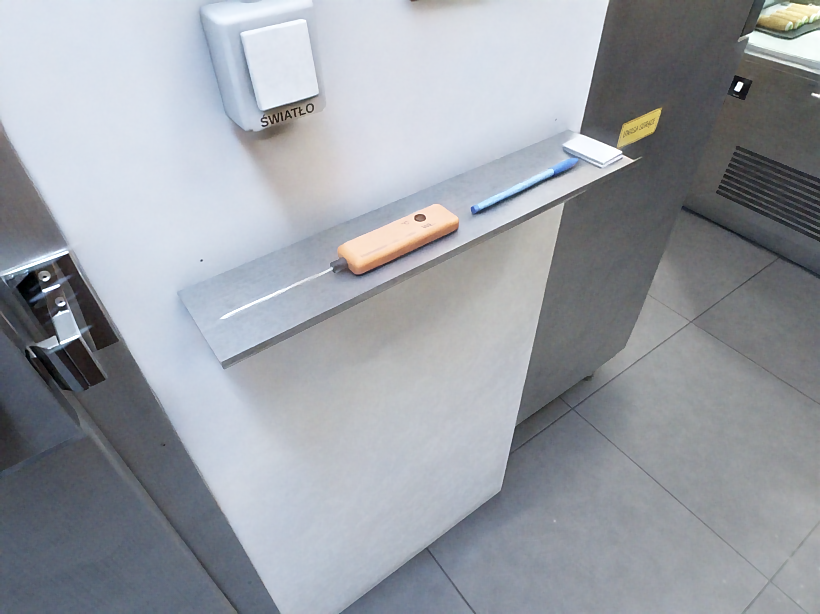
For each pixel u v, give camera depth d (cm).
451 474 114.3
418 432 93.7
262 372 61.4
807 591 123.2
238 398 61.4
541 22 56.5
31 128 35.1
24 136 35.1
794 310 188.0
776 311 187.8
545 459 148.3
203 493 66.8
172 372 53.6
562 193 59.1
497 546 131.6
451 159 60.1
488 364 95.0
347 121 49.2
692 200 230.4
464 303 78.8
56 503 48.4
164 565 63.6
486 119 59.8
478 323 84.6
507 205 57.6
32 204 37.3
